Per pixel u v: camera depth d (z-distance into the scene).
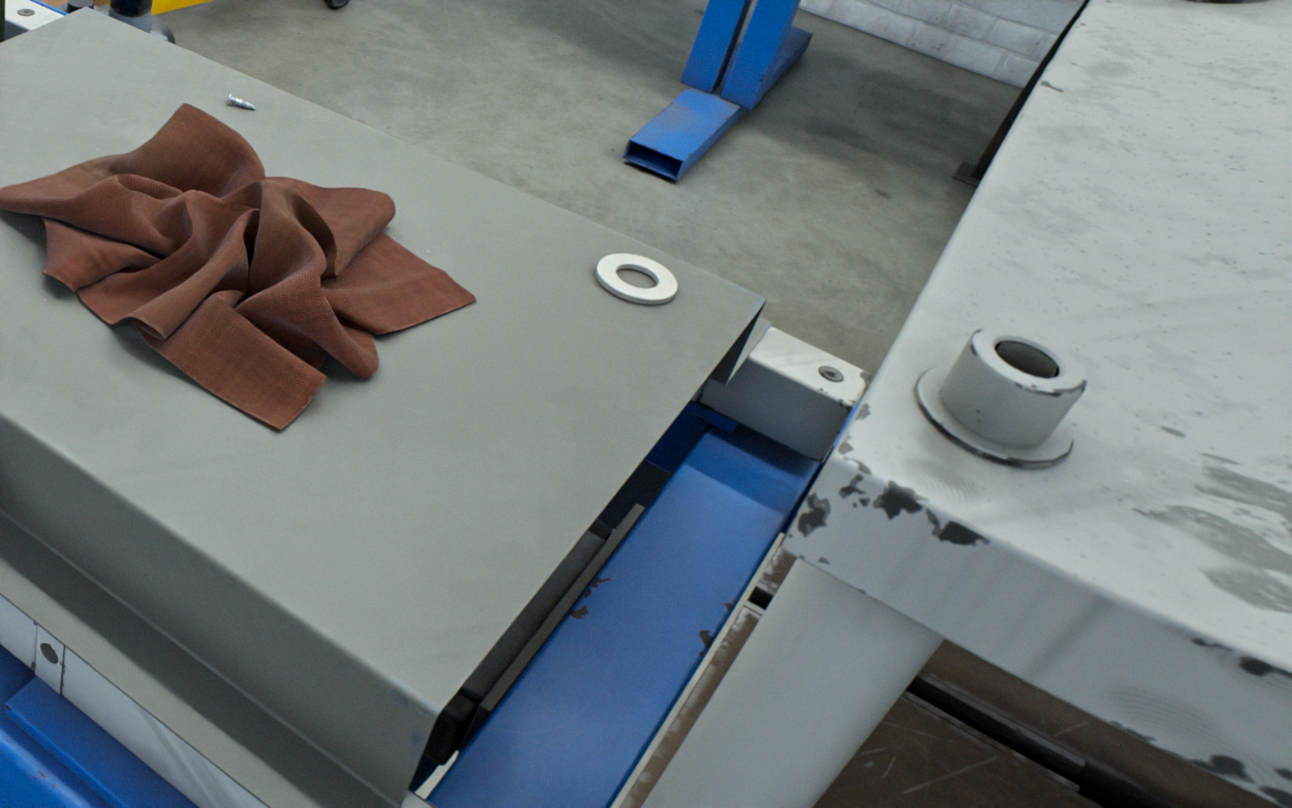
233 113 0.853
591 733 0.627
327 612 0.520
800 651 0.334
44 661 0.615
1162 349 0.315
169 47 0.929
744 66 2.708
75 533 0.605
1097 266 0.346
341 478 0.581
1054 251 0.351
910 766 0.500
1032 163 0.392
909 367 0.305
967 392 0.283
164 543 0.557
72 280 0.675
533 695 0.645
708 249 2.401
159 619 0.587
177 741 0.561
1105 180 0.385
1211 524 0.266
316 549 0.546
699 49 2.761
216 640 0.562
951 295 0.330
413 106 2.802
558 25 3.178
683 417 0.869
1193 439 0.288
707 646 0.674
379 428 0.610
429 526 0.560
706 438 0.806
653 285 0.715
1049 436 0.281
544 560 0.547
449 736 0.671
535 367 0.652
